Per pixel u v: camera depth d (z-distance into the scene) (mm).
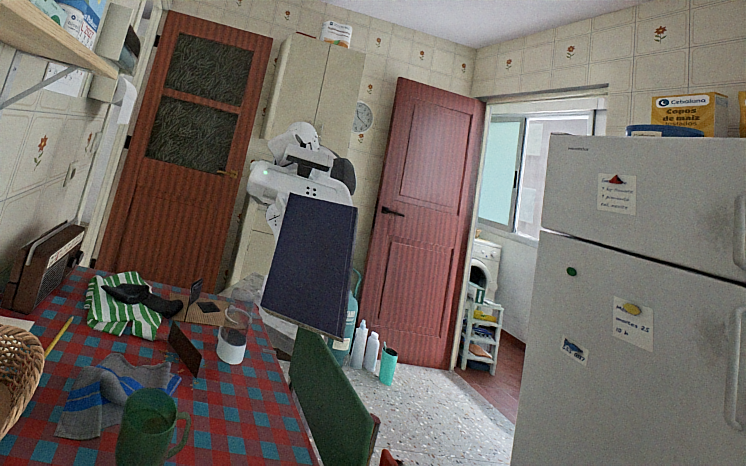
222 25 2290
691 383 859
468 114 2485
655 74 1555
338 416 655
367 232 2390
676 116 1325
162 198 2111
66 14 587
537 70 2143
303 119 2118
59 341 654
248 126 2211
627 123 1614
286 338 1076
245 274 1901
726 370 809
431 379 2093
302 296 434
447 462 1459
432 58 2627
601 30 1833
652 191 1046
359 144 2465
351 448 593
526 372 1251
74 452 450
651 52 1590
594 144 1239
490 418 1834
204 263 2073
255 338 836
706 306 873
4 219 705
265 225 1949
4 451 427
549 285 1259
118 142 2165
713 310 859
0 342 552
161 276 2047
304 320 413
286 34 2503
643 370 955
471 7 2124
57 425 481
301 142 633
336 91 2168
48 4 512
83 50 458
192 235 2094
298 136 675
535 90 2122
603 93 1804
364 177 2438
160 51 2229
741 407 770
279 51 2461
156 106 2178
